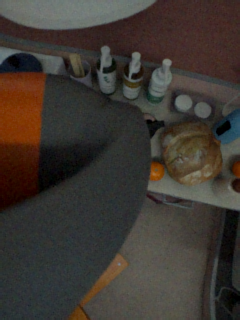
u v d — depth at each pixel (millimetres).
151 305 1280
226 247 1269
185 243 1375
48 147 108
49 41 586
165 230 1391
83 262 74
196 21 420
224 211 1319
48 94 116
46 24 133
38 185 110
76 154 110
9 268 54
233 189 510
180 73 579
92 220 79
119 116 118
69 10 124
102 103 130
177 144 546
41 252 62
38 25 134
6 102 105
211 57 508
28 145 105
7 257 54
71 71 606
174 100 651
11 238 57
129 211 103
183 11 406
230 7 389
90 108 123
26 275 57
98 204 82
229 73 547
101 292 1291
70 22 132
